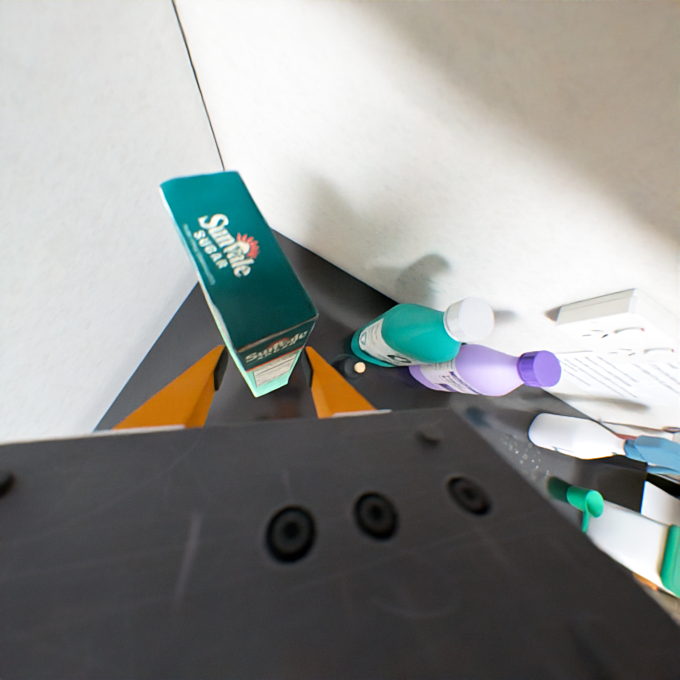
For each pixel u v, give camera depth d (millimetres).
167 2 204
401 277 432
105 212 242
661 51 130
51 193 195
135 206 269
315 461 50
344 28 177
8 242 186
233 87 255
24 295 213
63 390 303
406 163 246
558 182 203
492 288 353
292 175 330
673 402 400
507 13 141
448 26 155
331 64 200
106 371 357
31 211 190
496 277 330
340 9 170
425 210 285
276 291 102
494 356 321
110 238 261
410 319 282
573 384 501
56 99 172
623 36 131
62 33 160
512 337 445
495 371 316
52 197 197
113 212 250
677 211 186
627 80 143
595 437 446
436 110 196
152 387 388
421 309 280
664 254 216
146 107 229
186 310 416
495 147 201
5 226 180
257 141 305
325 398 100
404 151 236
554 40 142
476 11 145
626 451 405
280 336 100
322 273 486
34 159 177
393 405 483
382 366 489
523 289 328
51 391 287
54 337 258
